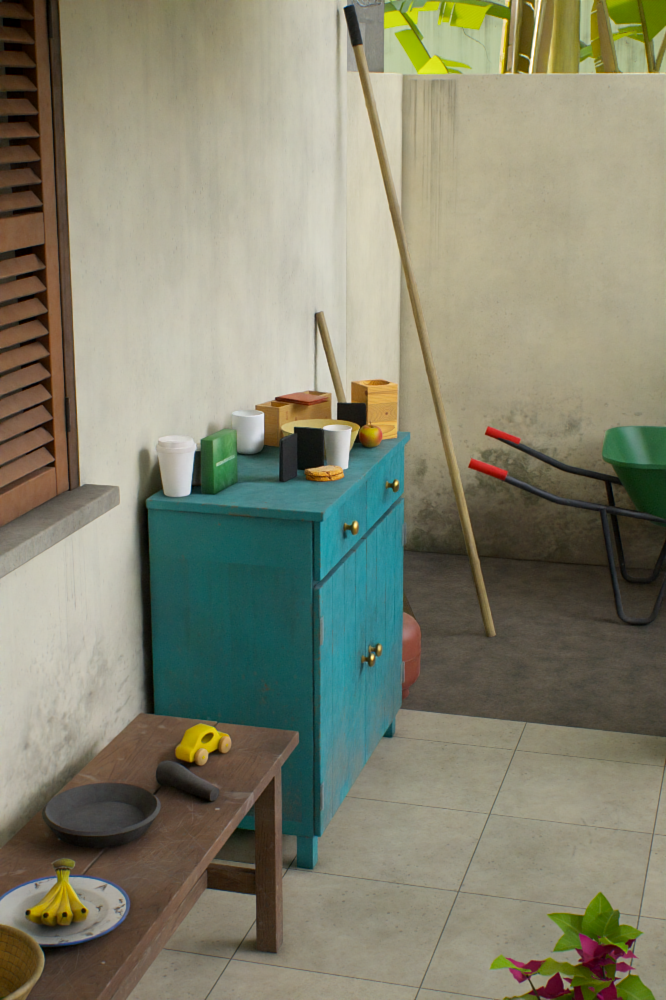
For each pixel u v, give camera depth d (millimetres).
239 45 3908
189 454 3437
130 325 3358
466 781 4031
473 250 5705
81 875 2588
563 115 5501
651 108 5416
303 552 3385
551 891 3478
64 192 3005
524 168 5583
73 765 3227
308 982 3123
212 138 3767
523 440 5832
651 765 4127
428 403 5895
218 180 3828
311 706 3472
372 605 3888
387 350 5678
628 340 5636
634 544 5817
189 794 2935
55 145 2955
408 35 6882
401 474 4105
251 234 4099
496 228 5663
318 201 4683
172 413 3635
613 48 6412
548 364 5735
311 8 4478
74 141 3028
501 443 5858
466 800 3923
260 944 3233
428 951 3236
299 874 3553
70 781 2988
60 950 2402
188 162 3624
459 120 5602
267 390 4325
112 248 3238
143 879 2619
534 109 5522
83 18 3029
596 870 3572
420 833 3749
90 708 3292
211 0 3696
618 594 5208
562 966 1976
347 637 3663
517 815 3843
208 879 3241
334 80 4760
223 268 3907
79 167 3058
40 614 3026
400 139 5648
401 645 4252
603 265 5593
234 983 3120
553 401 5765
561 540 5889
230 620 3473
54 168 2965
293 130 4392
